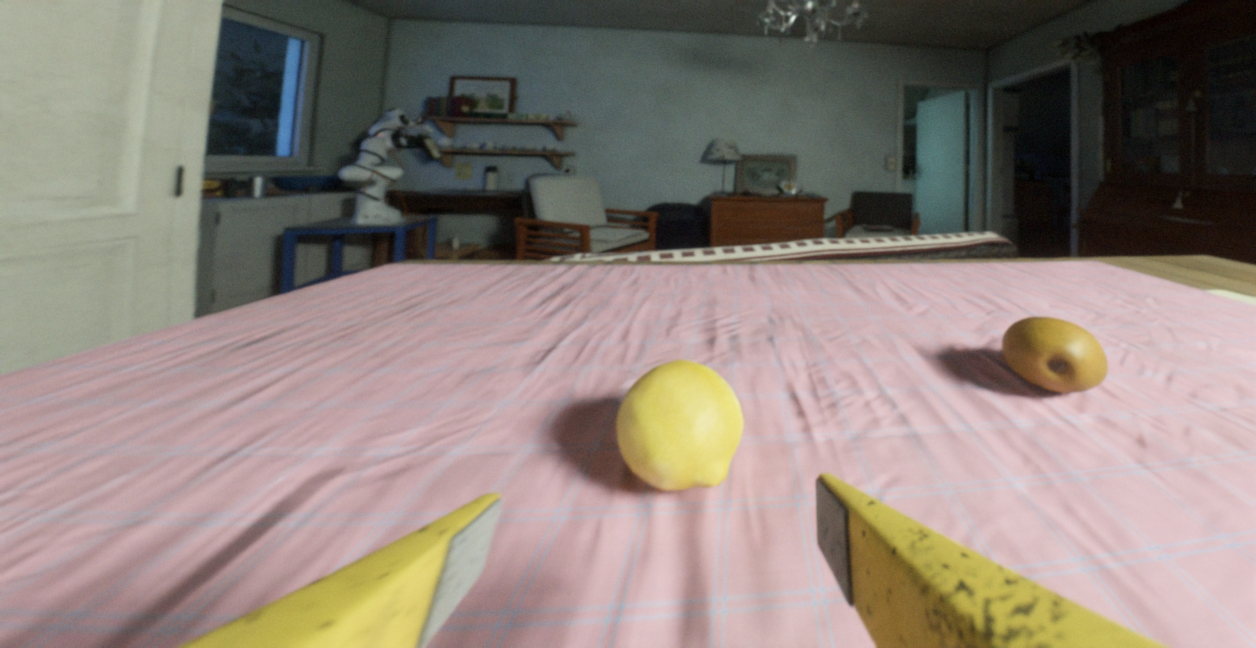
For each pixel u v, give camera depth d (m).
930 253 0.945
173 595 0.116
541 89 3.124
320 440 0.194
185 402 0.216
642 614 0.122
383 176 2.011
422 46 3.039
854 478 0.184
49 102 0.567
